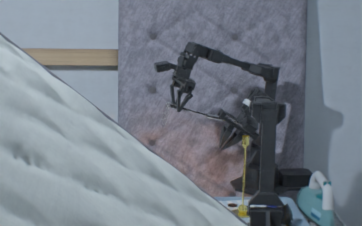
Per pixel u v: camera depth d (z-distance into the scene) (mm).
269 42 3242
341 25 3350
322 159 3478
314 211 2843
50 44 3308
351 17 3344
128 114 3232
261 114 2461
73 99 1400
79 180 1058
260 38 3235
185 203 1327
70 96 1402
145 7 3202
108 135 1358
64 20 3289
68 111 1304
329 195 2786
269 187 2483
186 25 3217
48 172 996
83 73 3342
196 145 3265
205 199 1476
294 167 3284
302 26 3244
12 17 3276
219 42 3229
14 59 1336
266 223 2468
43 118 1170
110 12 3291
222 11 3219
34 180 924
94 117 1408
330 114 3434
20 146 992
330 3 3327
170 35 3216
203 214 1381
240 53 3236
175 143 3251
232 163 3269
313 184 2954
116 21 3300
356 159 3485
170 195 1306
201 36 3228
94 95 3365
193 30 3225
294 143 3276
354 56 3382
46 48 3274
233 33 3241
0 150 947
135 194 1173
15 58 1348
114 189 1128
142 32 3211
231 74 3240
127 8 3201
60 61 3280
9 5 3265
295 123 3270
